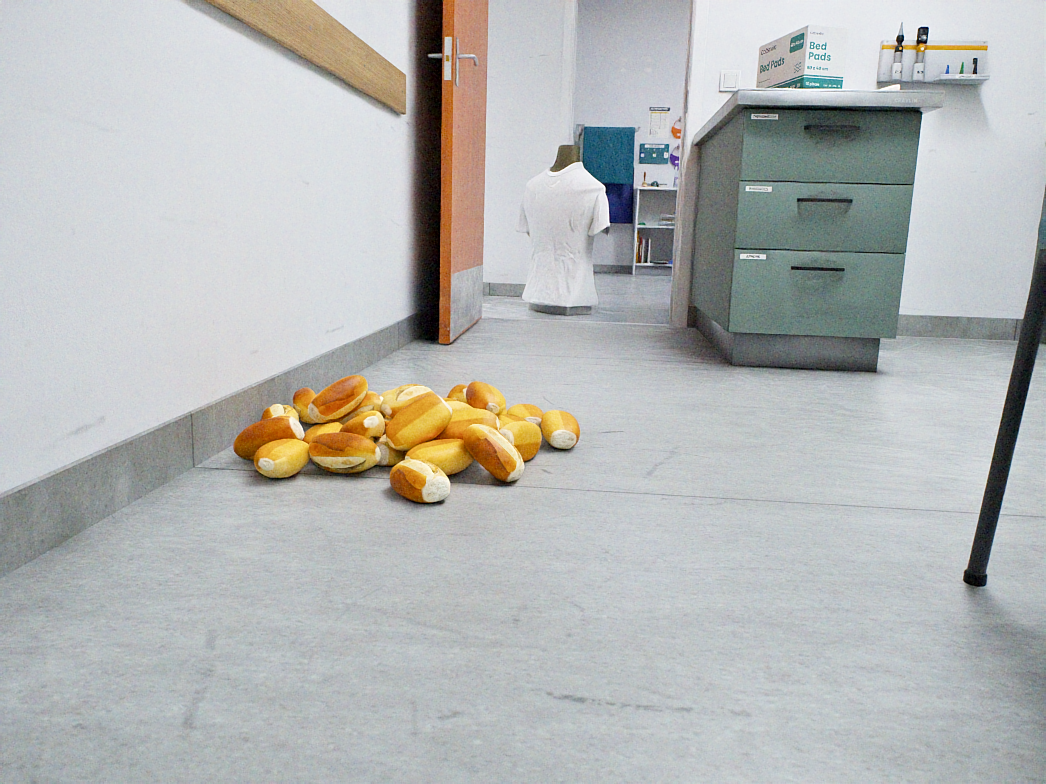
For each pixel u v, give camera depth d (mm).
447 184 2945
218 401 1551
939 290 3753
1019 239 3679
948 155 3642
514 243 5306
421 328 3293
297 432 1490
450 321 3045
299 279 1953
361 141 2391
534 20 5039
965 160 3639
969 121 3608
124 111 1216
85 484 1155
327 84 2081
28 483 1041
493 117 5171
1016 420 998
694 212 3784
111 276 1203
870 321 2649
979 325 3759
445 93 2886
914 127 2528
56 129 1068
